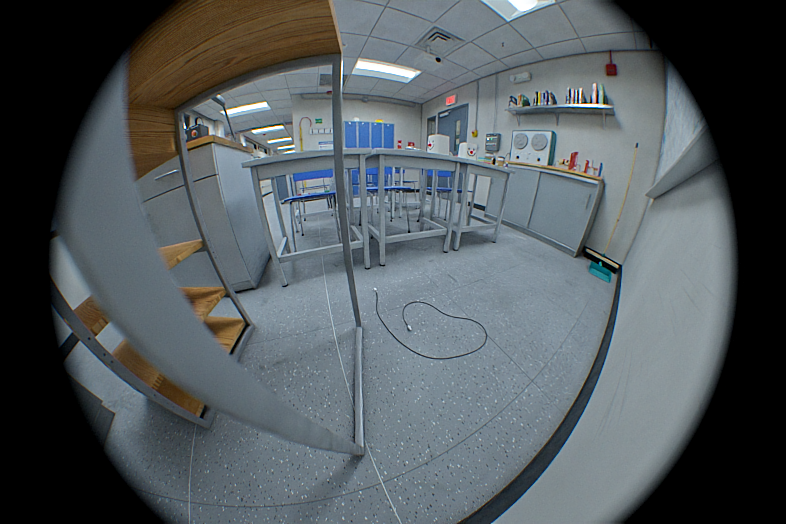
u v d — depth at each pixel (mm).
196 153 446
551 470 152
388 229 1871
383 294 939
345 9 680
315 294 922
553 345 582
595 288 913
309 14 107
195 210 363
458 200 3573
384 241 1112
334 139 361
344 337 687
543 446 264
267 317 743
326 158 748
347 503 198
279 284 987
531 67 1174
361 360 576
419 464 297
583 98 830
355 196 3907
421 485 246
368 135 3289
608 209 1120
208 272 724
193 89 161
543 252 1476
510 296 906
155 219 440
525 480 180
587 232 1347
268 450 277
